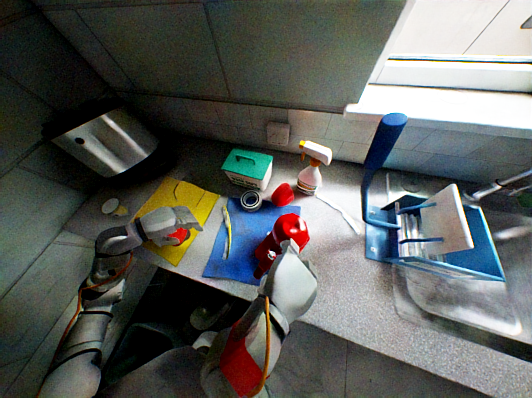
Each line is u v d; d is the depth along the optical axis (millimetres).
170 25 407
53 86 526
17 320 565
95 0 406
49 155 551
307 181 516
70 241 657
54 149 559
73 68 559
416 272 584
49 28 493
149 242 556
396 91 454
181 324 1179
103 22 447
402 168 591
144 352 1061
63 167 590
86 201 669
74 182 628
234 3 337
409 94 442
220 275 485
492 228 570
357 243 493
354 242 496
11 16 433
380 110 423
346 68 380
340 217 537
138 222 346
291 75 428
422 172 580
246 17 351
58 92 539
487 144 432
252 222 556
